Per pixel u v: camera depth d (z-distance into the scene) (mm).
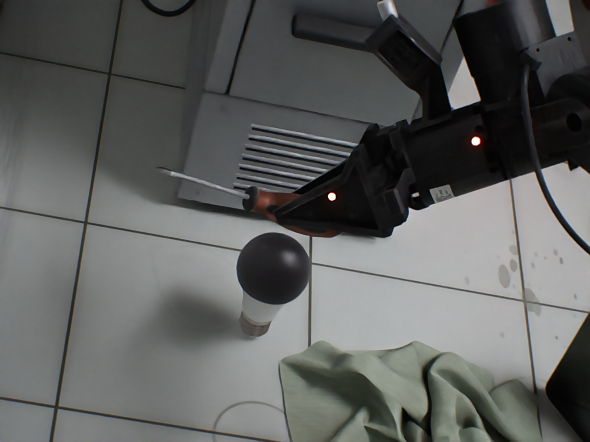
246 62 1214
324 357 1244
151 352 1220
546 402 1286
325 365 1226
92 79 1429
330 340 1276
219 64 1216
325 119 1257
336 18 1180
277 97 1240
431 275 1358
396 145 995
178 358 1223
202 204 1350
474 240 1403
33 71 1417
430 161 995
